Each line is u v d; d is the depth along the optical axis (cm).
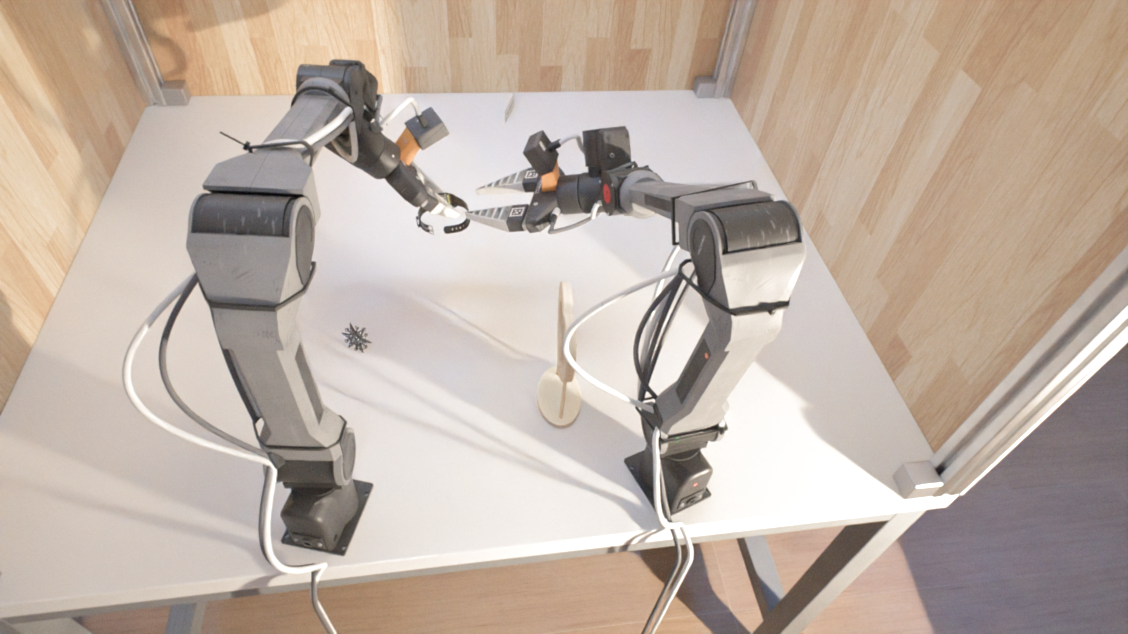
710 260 57.4
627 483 88.2
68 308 100.9
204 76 138.0
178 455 86.3
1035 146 75.3
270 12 130.7
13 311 92.3
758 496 88.3
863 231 108.0
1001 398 77.3
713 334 62.9
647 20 143.0
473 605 157.1
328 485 74.9
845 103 110.7
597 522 84.3
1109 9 65.9
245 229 53.6
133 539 78.8
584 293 110.7
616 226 122.5
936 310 92.6
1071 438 201.3
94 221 113.6
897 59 97.3
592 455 90.6
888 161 100.7
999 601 166.6
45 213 101.0
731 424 95.6
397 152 87.3
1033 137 75.4
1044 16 73.1
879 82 101.7
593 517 84.7
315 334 101.0
